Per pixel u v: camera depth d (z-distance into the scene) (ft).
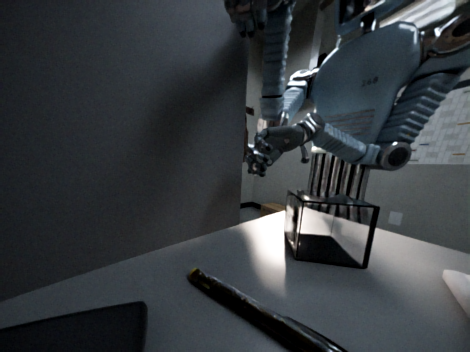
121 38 0.855
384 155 1.563
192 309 0.386
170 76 1.018
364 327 0.376
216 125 1.287
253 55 7.532
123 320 0.293
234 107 1.373
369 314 0.408
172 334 0.335
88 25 0.785
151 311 0.380
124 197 0.966
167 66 1.000
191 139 1.170
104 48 0.822
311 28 6.021
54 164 0.778
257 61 7.747
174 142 1.096
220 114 1.294
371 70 1.642
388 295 0.473
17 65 0.691
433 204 4.059
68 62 0.761
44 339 0.250
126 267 0.520
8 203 0.727
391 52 1.554
